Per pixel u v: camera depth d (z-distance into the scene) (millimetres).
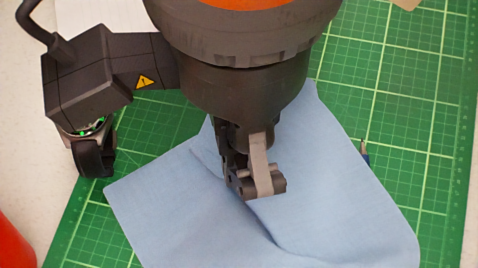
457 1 602
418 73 562
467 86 552
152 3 283
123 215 508
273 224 473
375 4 605
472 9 596
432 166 515
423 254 477
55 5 628
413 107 544
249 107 345
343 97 554
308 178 500
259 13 262
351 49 579
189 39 288
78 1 633
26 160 544
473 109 539
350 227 484
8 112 571
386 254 450
